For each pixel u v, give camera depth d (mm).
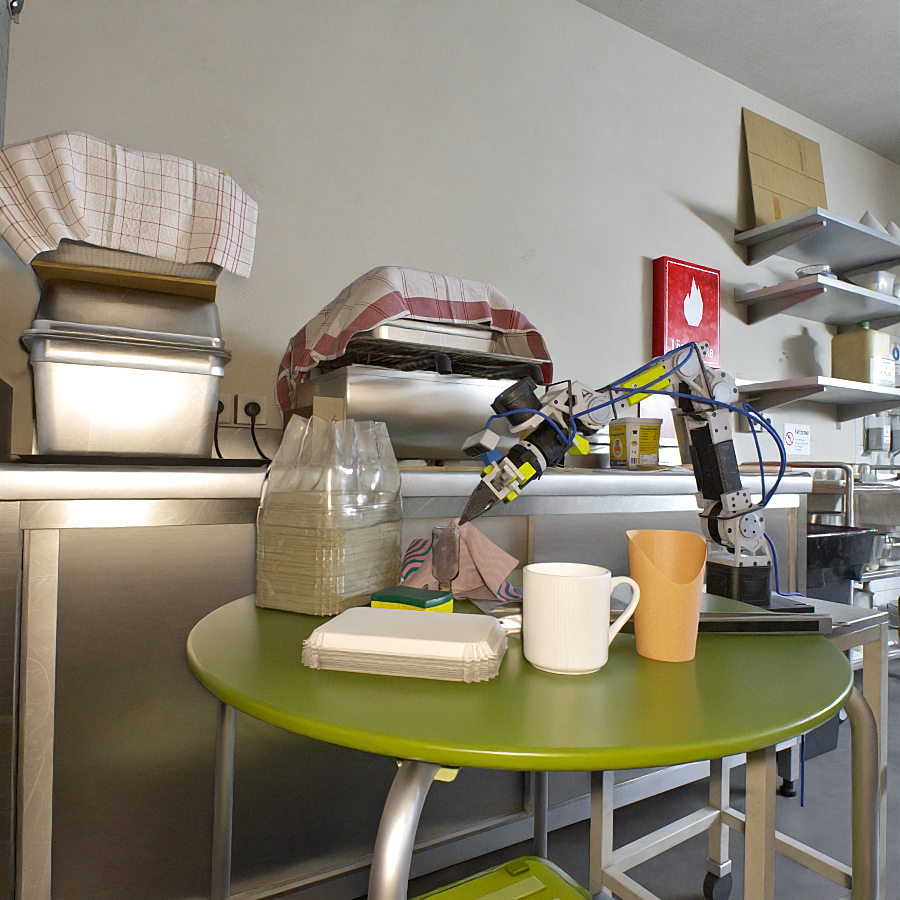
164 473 919
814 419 2897
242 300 1628
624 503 1392
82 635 898
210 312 1113
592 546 1349
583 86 2224
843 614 1030
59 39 1430
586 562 1340
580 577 554
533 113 2110
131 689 928
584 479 1320
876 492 2349
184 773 962
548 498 1287
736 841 1497
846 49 2430
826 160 2989
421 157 1895
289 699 488
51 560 893
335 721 448
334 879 1049
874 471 3115
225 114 1613
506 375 1207
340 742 436
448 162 1942
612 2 2217
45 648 888
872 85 2654
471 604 840
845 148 3076
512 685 529
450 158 1946
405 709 473
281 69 1687
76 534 897
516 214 2068
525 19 2101
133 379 1044
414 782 422
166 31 1544
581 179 2211
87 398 1012
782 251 2719
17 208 796
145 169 879
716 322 2472
